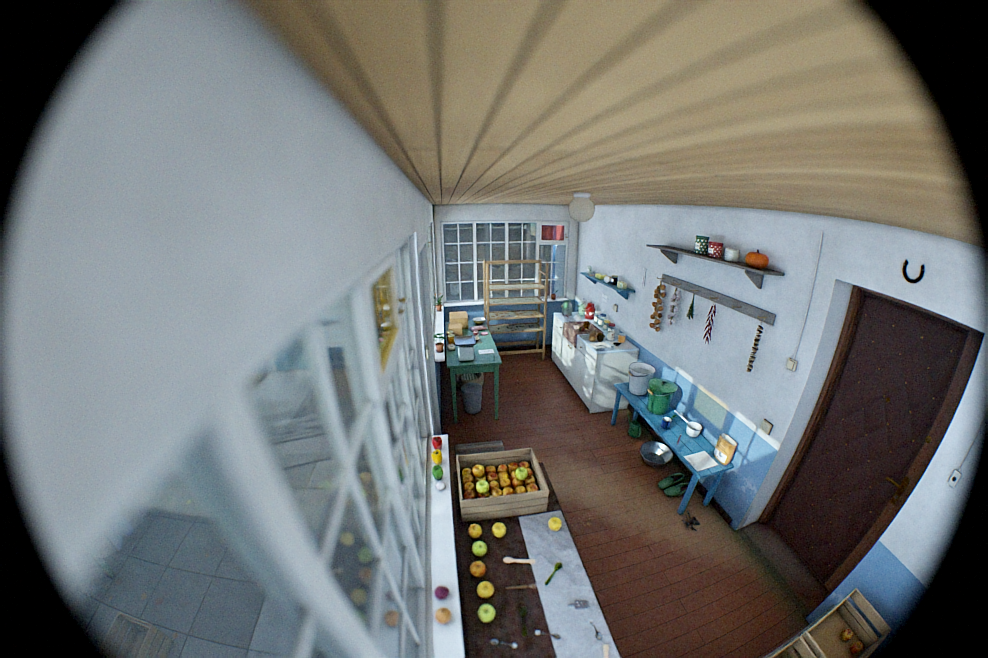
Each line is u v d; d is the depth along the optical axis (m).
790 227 1.579
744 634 1.286
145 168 0.097
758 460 1.911
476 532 1.471
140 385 0.101
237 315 0.185
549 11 0.192
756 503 1.955
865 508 1.210
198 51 0.110
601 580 1.865
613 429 3.491
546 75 0.322
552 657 0.932
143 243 0.103
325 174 0.350
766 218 1.757
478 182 1.630
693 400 2.686
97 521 0.081
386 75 0.306
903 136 0.197
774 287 1.772
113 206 0.082
